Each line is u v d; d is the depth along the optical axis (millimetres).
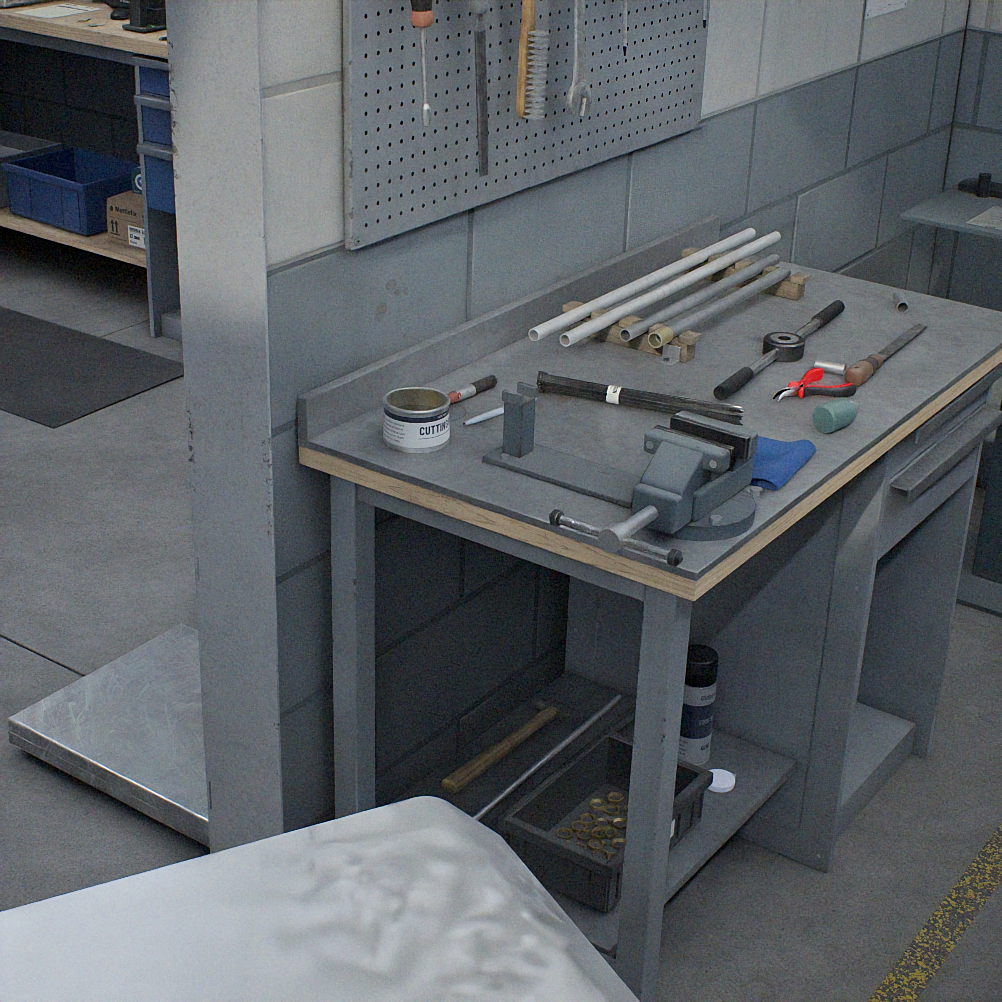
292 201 2160
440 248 2456
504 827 2508
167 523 3991
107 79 5666
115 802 3003
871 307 2863
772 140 3259
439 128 2345
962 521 2992
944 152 4044
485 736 2875
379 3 2167
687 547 2042
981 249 4101
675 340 2600
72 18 4888
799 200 3436
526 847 2511
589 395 2433
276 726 2450
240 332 2213
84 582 3721
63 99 5826
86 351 4962
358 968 1223
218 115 2103
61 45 4902
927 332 2760
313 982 1208
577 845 2593
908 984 2643
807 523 2671
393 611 2621
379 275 2355
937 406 2551
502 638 2928
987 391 2875
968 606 3751
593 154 2699
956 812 3058
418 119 2301
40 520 3984
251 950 1236
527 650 3015
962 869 2909
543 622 3034
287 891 1298
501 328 2611
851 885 2861
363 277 2326
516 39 2437
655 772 2170
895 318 2817
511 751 2837
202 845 2902
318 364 2298
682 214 3037
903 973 2666
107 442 4397
